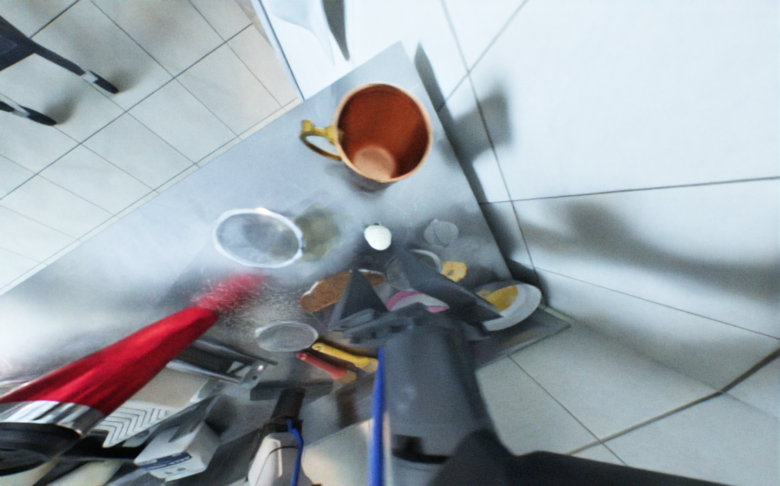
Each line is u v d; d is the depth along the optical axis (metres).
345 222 0.243
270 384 0.389
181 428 0.319
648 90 0.098
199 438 0.386
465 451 0.058
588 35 0.100
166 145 0.746
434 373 0.081
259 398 0.390
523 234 0.271
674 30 0.082
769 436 0.173
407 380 0.081
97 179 0.757
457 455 0.058
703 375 0.208
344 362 0.401
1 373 0.255
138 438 0.340
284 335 0.325
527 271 0.343
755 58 0.073
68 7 0.552
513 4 0.112
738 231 0.110
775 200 0.093
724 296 0.139
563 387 0.272
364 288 0.173
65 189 0.754
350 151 0.196
